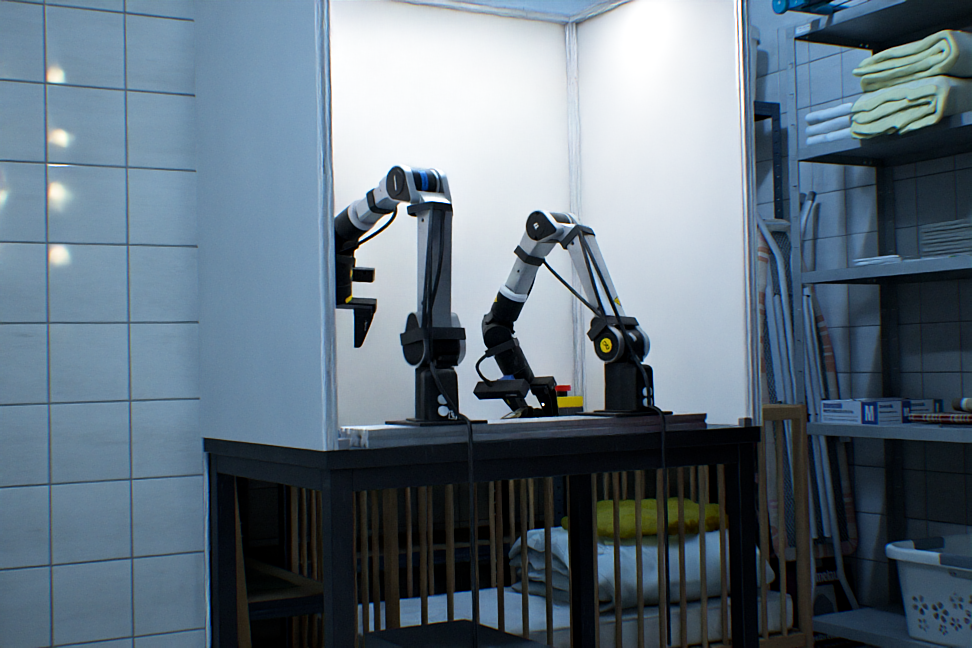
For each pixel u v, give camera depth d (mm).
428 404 2177
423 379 2188
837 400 3926
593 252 2483
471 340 2889
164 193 2592
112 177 2543
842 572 4165
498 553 3085
